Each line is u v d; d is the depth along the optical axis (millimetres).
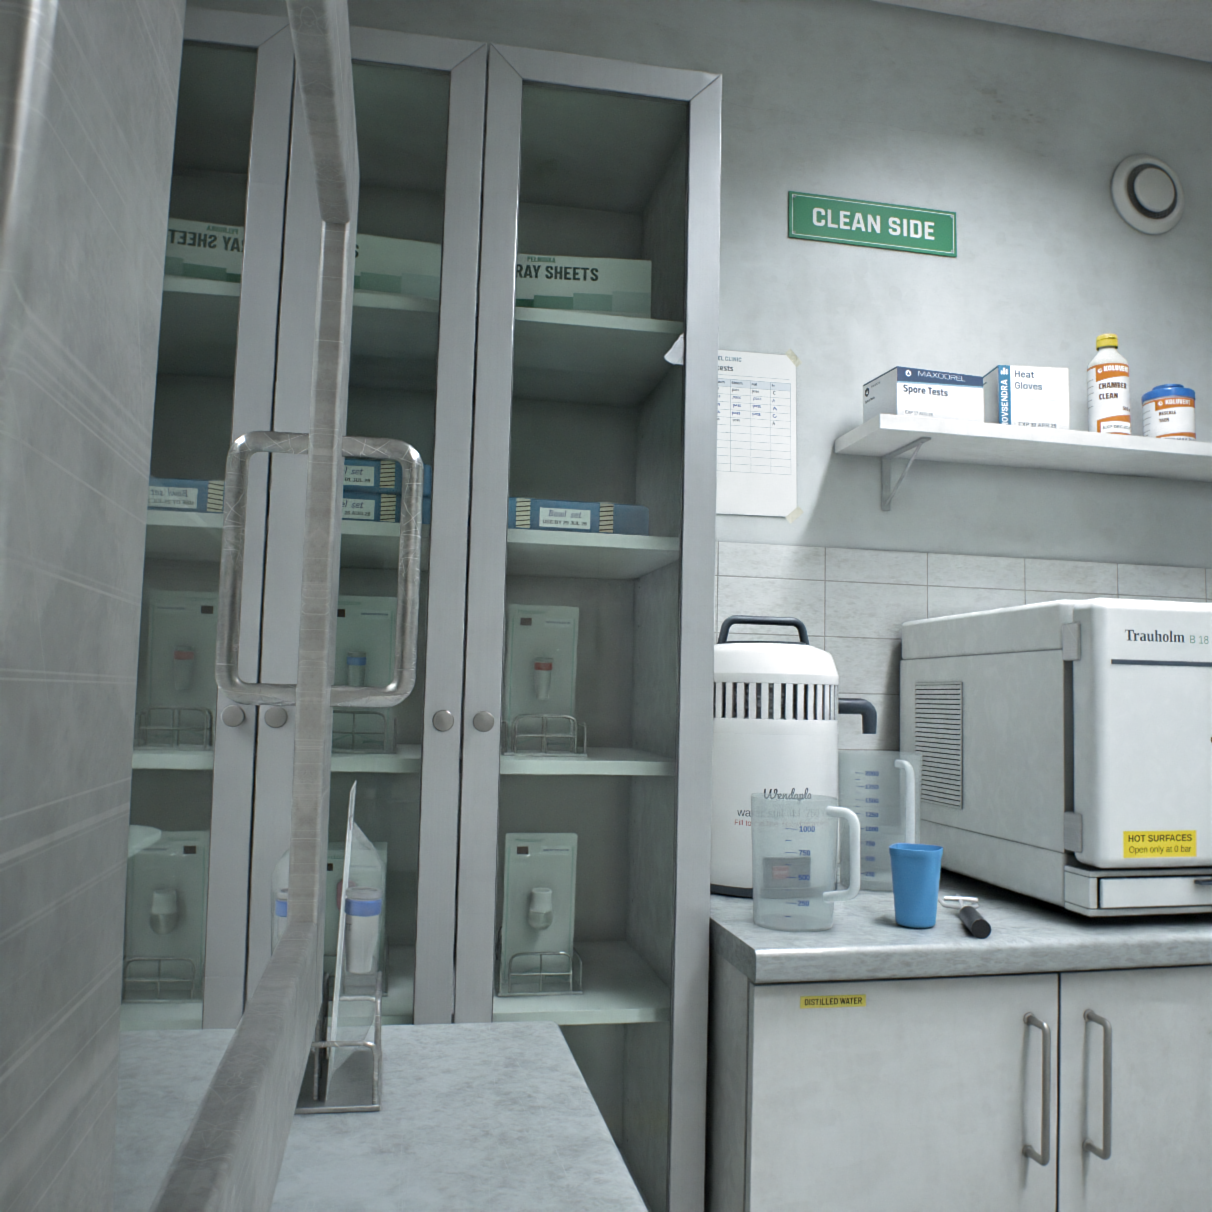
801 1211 1221
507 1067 807
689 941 1361
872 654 1922
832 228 1978
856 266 1985
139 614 153
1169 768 1366
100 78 121
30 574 107
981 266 2037
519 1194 598
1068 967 1284
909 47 2046
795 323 1952
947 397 1815
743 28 1980
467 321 1369
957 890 1625
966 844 1655
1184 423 1946
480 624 1342
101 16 120
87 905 131
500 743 1338
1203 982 1346
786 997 1238
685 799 1375
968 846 1649
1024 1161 1280
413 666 594
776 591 1896
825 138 1994
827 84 2004
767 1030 1231
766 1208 1214
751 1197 1212
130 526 146
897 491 1964
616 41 1929
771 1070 1228
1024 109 2085
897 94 2032
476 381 1365
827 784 1571
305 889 549
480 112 1395
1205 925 1379
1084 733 1378
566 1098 747
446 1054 833
